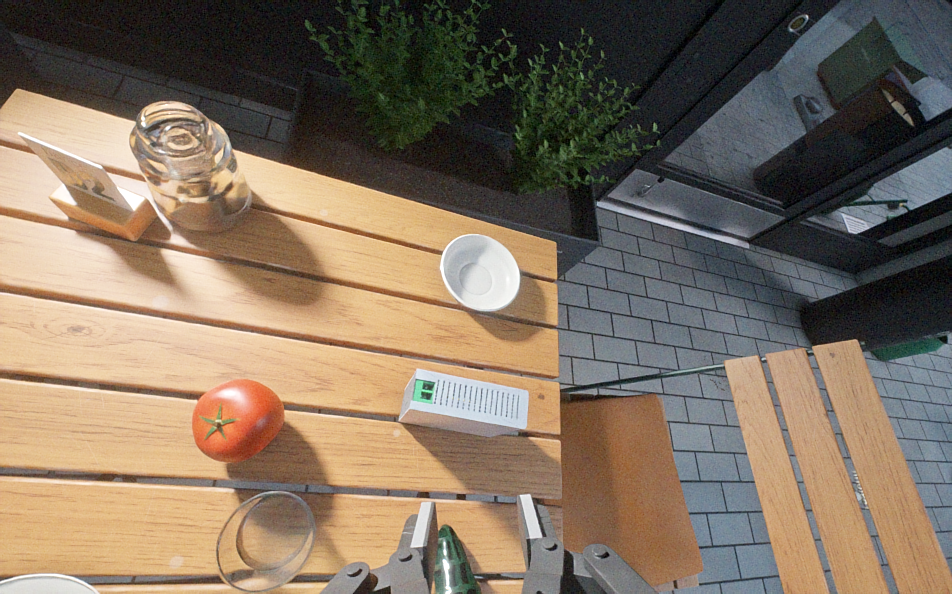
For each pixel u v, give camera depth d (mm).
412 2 1012
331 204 443
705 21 1034
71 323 321
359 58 641
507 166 1083
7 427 286
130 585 282
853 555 524
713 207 1752
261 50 1135
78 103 1076
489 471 399
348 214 447
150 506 298
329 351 385
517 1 1006
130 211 341
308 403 362
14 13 1035
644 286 1620
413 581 132
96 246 347
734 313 1768
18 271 320
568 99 796
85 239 345
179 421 323
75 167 301
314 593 314
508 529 386
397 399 392
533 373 462
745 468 1462
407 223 471
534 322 491
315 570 320
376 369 395
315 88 939
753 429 633
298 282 399
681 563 691
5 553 264
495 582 365
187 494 308
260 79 1201
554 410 451
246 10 1036
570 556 152
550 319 495
